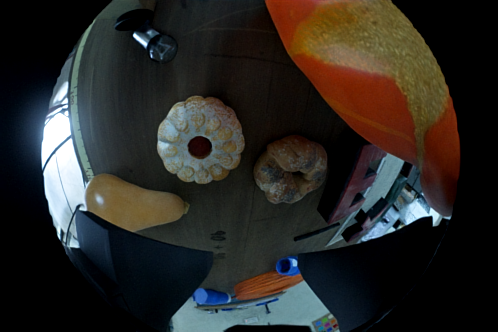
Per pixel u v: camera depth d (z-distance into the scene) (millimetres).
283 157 133
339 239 410
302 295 1537
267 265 341
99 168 108
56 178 520
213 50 96
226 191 168
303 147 136
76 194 749
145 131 111
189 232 190
